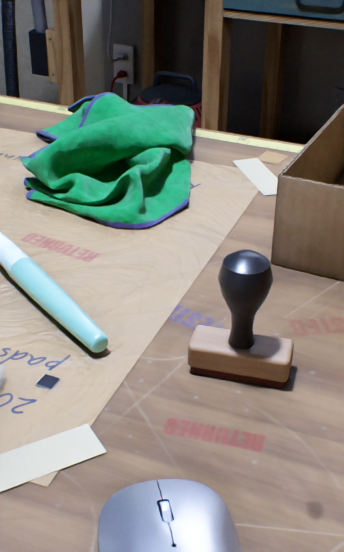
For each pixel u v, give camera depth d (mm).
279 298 542
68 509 383
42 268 570
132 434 427
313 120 2532
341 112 656
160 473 403
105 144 668
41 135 777
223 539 348
